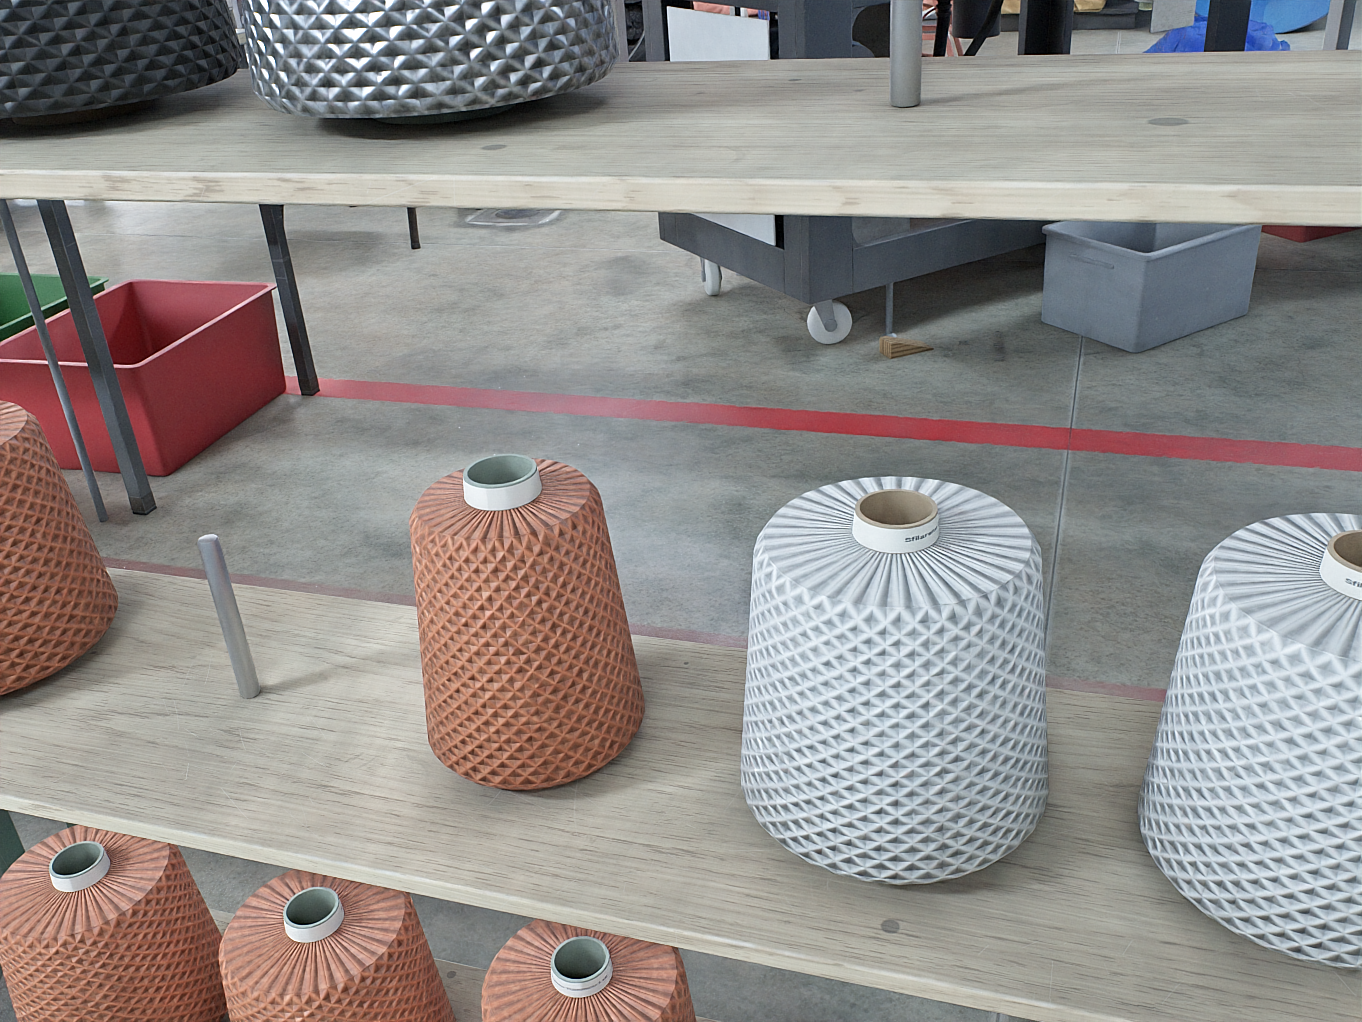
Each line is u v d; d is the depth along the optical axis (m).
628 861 0.624
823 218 2.628
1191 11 2.600
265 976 0.821
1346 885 0.506
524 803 0.666
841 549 0.569
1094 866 0.600
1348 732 0.482
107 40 0.532
